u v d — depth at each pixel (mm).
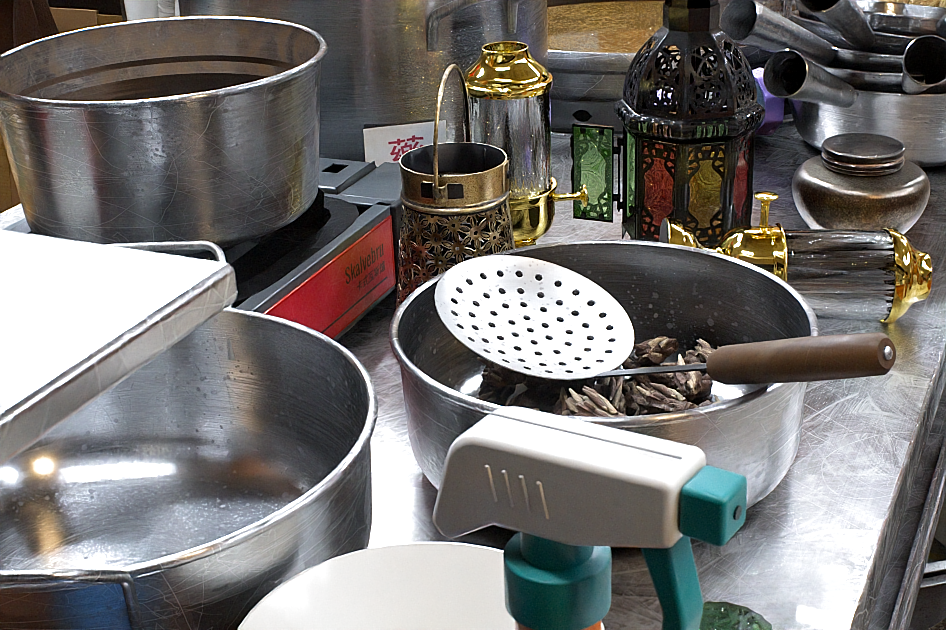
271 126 983
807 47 1344
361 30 1227
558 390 938
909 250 1059
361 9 1220
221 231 990
